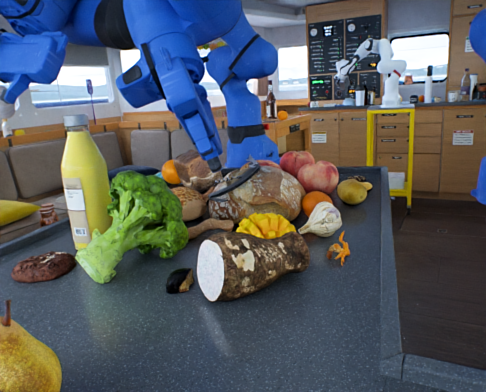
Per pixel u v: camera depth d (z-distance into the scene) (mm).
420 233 3263
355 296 516
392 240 648
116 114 4276
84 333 473
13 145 3178
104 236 599
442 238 3135
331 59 4507
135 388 379
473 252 2855
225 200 764
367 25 4255
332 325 458
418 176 4140
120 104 4305
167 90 512
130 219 606
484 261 2709
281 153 3498
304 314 483
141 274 619
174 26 617
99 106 4071
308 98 4730
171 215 618
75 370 410
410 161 3583
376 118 4176
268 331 454
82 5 777
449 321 2075
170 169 1170
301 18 4642
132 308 522
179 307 517
